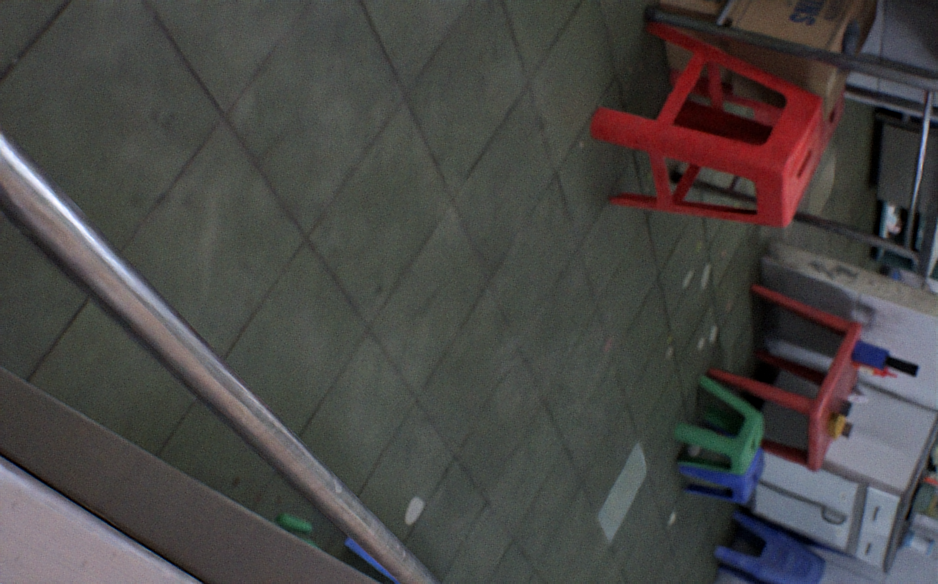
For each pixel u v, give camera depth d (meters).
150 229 1.415
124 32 1.267
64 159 1.256
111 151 1.313
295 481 0.331
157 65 1.328
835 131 4.673
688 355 3.848
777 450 4.495
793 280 4.291
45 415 0.737
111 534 0.234
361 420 2.051
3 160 0.200
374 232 1.871
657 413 3.761
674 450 4.139
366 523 0.373
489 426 2.571
